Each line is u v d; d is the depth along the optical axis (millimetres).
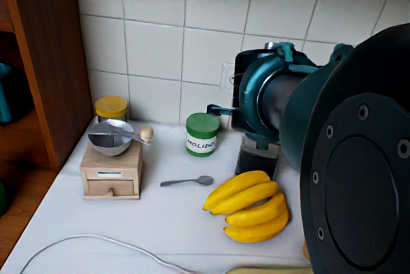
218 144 926
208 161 866
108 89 930
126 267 618
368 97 97
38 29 630
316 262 130
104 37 837
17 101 879
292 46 307
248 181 703
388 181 86
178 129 966
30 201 718
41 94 669
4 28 583
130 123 969
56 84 728
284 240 694
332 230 114
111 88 928
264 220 660
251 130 344
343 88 114
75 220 689
